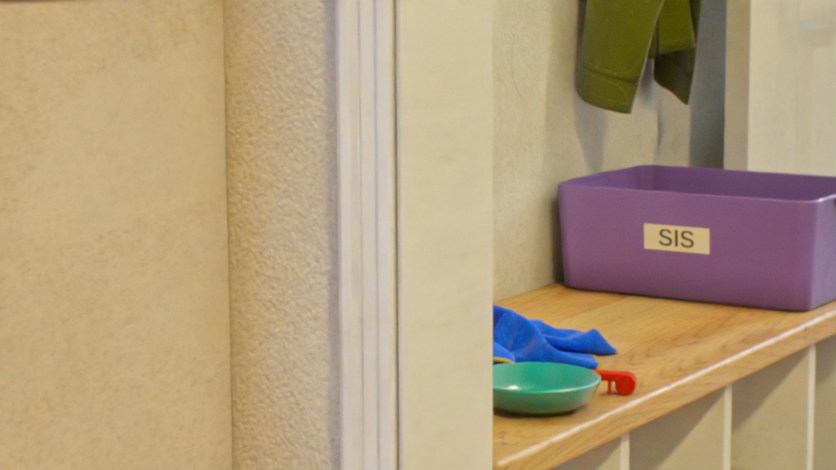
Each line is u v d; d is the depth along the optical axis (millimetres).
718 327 2239
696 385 1996
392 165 1486
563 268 2571
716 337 2181
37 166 1396
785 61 2708
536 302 2403
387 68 1473
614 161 2675
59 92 1410
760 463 2366
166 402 1541
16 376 1394
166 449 1546
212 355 1587
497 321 2042
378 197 1491
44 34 1392
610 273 2453
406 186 1496
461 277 1577
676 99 2832
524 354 2019
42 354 1416
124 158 1476
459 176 1562
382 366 1511
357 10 1479
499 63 2386
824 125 2790
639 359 2067
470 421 1607
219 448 1604
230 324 1604
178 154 1530
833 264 2376
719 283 2371
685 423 2132
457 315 1576
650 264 2419
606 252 2451
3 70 1360
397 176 1492
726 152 2701
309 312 1556
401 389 1516
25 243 1392
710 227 2363
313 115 1529
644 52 2440
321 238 1540
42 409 1420
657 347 2129
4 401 1386
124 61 1467
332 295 1541
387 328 1504
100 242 1460
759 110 2679
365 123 1489
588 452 1911
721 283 2369
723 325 2250
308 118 1532
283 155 1550
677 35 2593
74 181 1431
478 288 1602
